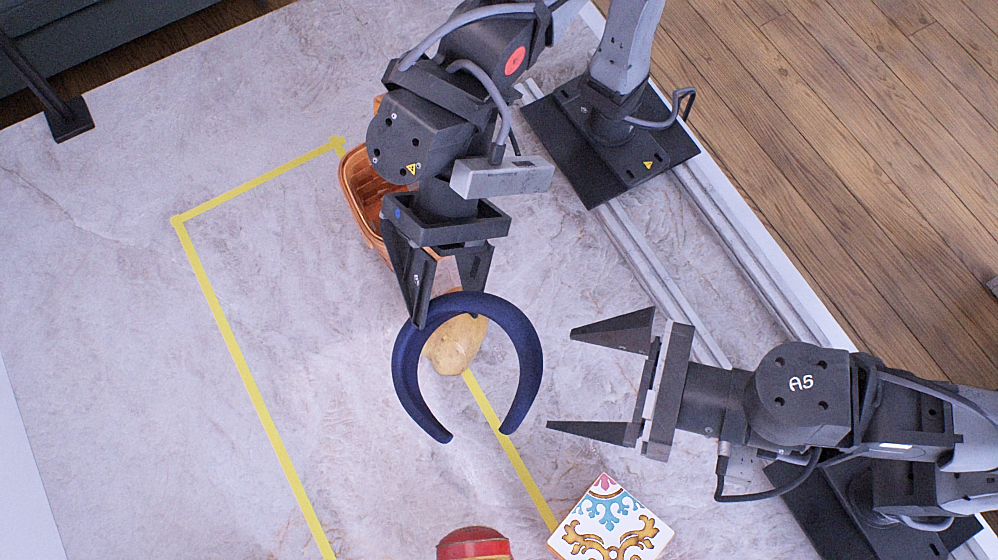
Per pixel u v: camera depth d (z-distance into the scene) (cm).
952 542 87.7
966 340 192.5
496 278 104.5
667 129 109.2
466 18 56.7
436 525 92.3
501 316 69.0
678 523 92.3
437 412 97.6
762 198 208.1
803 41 228.3
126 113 115.0
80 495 93.7
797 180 210.2
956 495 71.8
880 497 78.0
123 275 104.9
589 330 68.0
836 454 59.0
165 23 213.1
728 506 93.0
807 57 226.1
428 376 99.3
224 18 232.5
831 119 217.8
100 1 197.9
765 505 93.0
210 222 107.9
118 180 110.6
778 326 101.7
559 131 109.1
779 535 91.6
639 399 59.6
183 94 116.2
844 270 200.0
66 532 92.0
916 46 227.7
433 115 59.6
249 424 97.0
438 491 93.8
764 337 101.1
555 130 109.2
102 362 100.2
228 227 107.6
